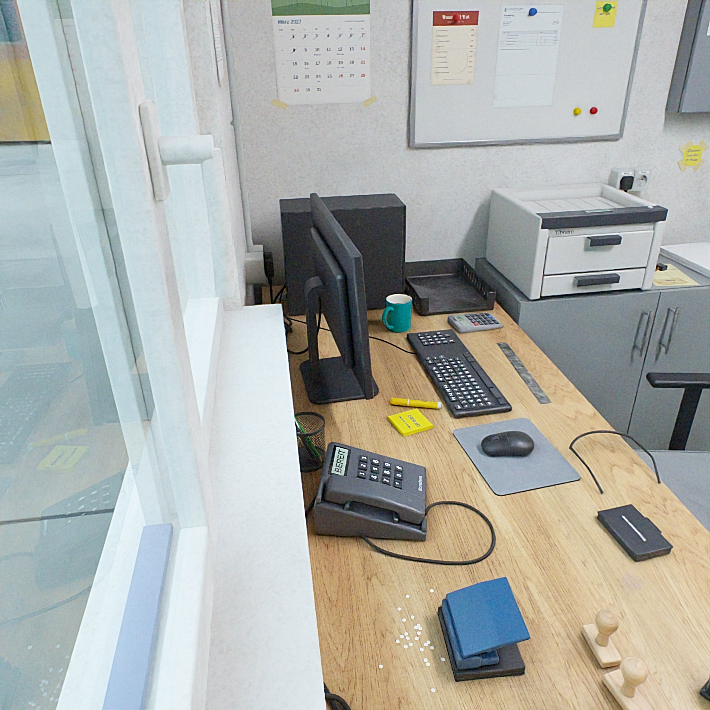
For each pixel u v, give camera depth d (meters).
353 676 0.841
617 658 0.840
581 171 2.180
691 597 0.949
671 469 1.647
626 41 1.983
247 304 1.618
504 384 1.535
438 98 1.975
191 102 1.061
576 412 1.417
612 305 1.946
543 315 1.923
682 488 1.580
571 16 1.921
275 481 0.806
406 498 1.059
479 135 2.051
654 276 2.068
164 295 0.479
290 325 1.845
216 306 1.191
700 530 1.076
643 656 0.861
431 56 1.912
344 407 1.453
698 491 1.565
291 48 1.851
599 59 1.996
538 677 0.835
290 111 1.936
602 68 2.011
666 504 1.136
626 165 2.196
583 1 1.906
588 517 1.109
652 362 2.079
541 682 0.829
